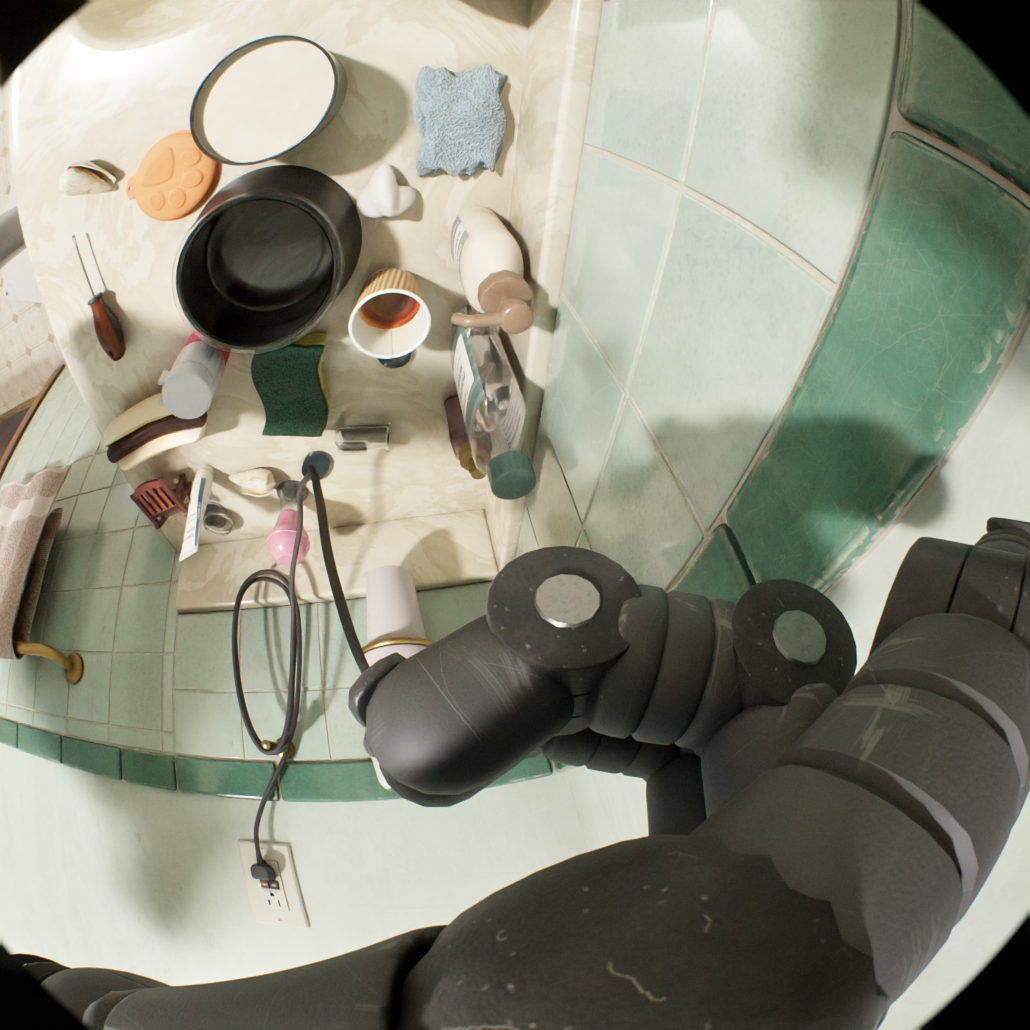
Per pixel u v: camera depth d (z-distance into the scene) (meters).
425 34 0.167
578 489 0.308
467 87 0.207
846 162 0.058
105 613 0.470
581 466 0.297
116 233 0.206
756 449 0.134
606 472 0.260
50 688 0.369
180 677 0.446
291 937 0.277
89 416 0.725
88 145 0.121
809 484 0.106
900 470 0.072
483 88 0.209
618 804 0.298
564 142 0.196
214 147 0.163
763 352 0.120
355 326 0.323
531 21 0.162
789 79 0.057
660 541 0.208
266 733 0.429
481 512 0.623
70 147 0.110
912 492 0.071
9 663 0.357
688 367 0.164
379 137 0.238
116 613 0.475
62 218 0.158
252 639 0.496
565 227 0.247
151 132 0.151
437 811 0.410
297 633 0.474
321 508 0.265
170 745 0.388
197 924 0.247
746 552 0.139
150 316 0.287
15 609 0.341
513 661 0.050
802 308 0.098
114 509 0.582
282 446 0.463
